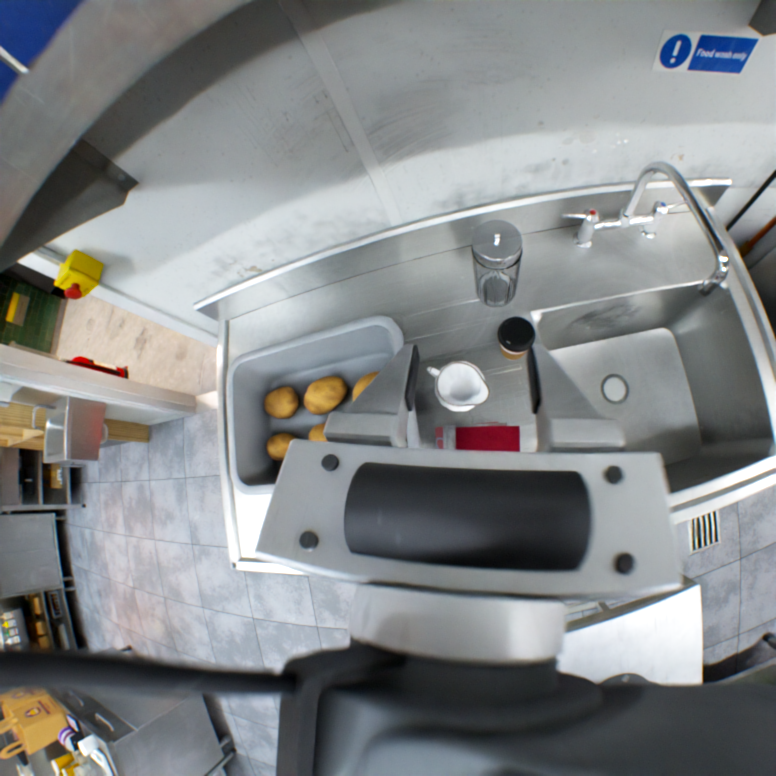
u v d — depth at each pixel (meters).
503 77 0.321
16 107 0.064
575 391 0.118
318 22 0.232
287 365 0.704
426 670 0.055
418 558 0.080
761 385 0.445
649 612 0.407
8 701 0.715
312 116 0.364
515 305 0.639
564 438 0.103
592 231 0.568
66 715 0.827
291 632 1.493
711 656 0.845
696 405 0.705
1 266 0.200
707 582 0.969
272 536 0.094
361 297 0.743
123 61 0.073
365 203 0.558
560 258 0.630
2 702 0.721
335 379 0.673
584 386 0.836
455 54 0.290
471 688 0.051
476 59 0.296
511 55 0.286
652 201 0.535
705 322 0.614
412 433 0.526
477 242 0.493
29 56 0.071
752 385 0.474
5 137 0.072
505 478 0.083
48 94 0.068
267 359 0.664
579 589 0.068
